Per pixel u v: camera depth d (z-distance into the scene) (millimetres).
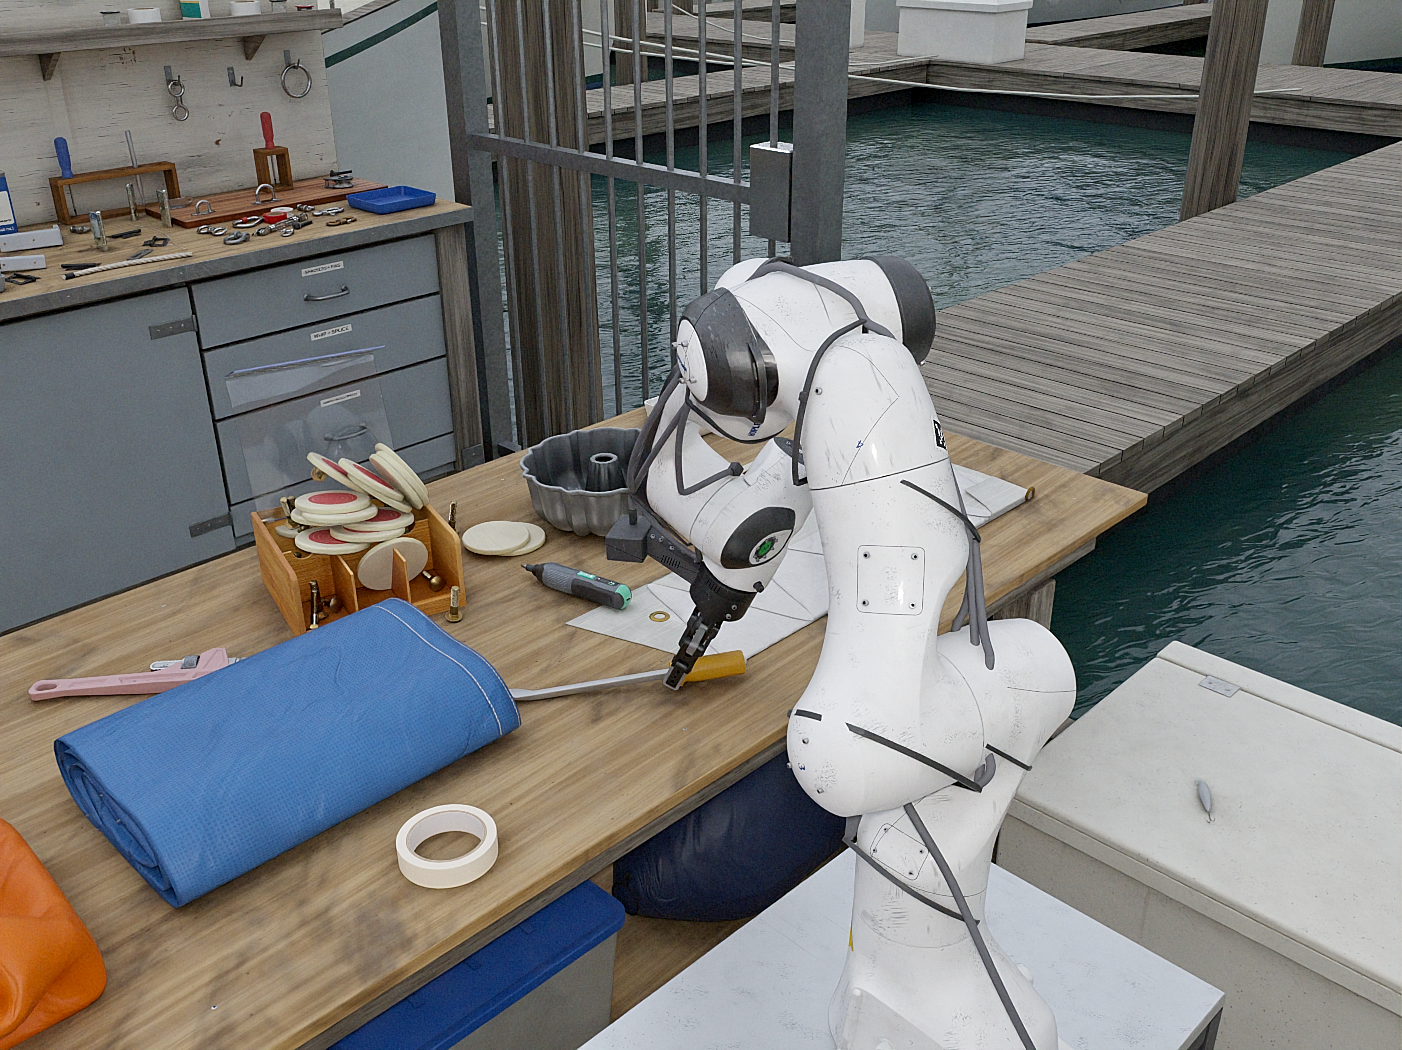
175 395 3172
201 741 1394
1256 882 1791
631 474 1366
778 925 1282
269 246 3187
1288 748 2066
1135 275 6196
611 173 3264
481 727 1496
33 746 1538
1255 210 7392
